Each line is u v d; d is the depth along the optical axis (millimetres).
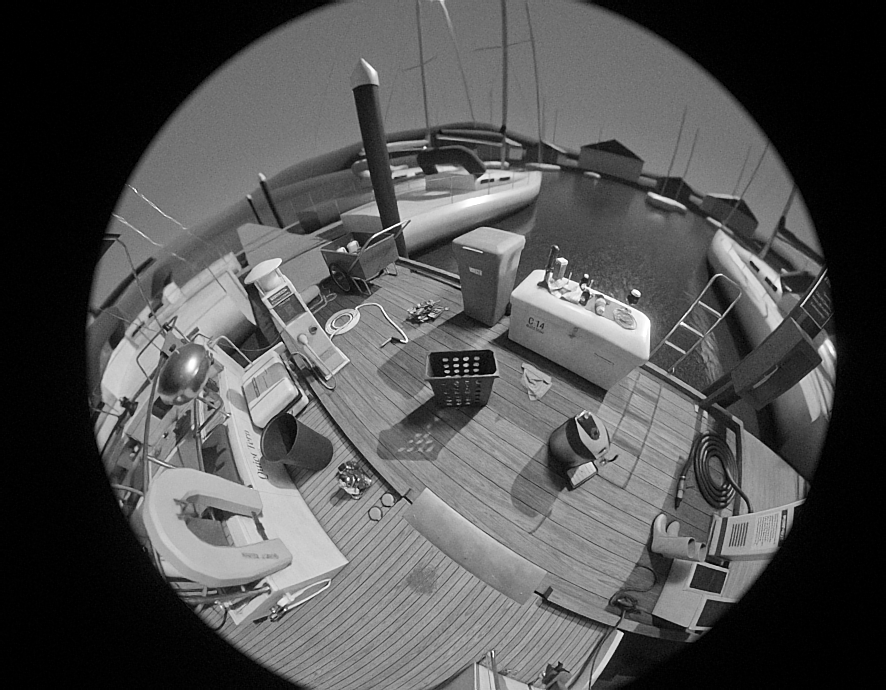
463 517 1062
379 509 1079
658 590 517
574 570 776
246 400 1374
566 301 1379
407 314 2284
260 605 263
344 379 1750
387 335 2085
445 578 818
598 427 1001
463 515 1070
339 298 2609
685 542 519
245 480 758
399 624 603
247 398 1265
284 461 907
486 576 817
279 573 422
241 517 509
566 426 1095
